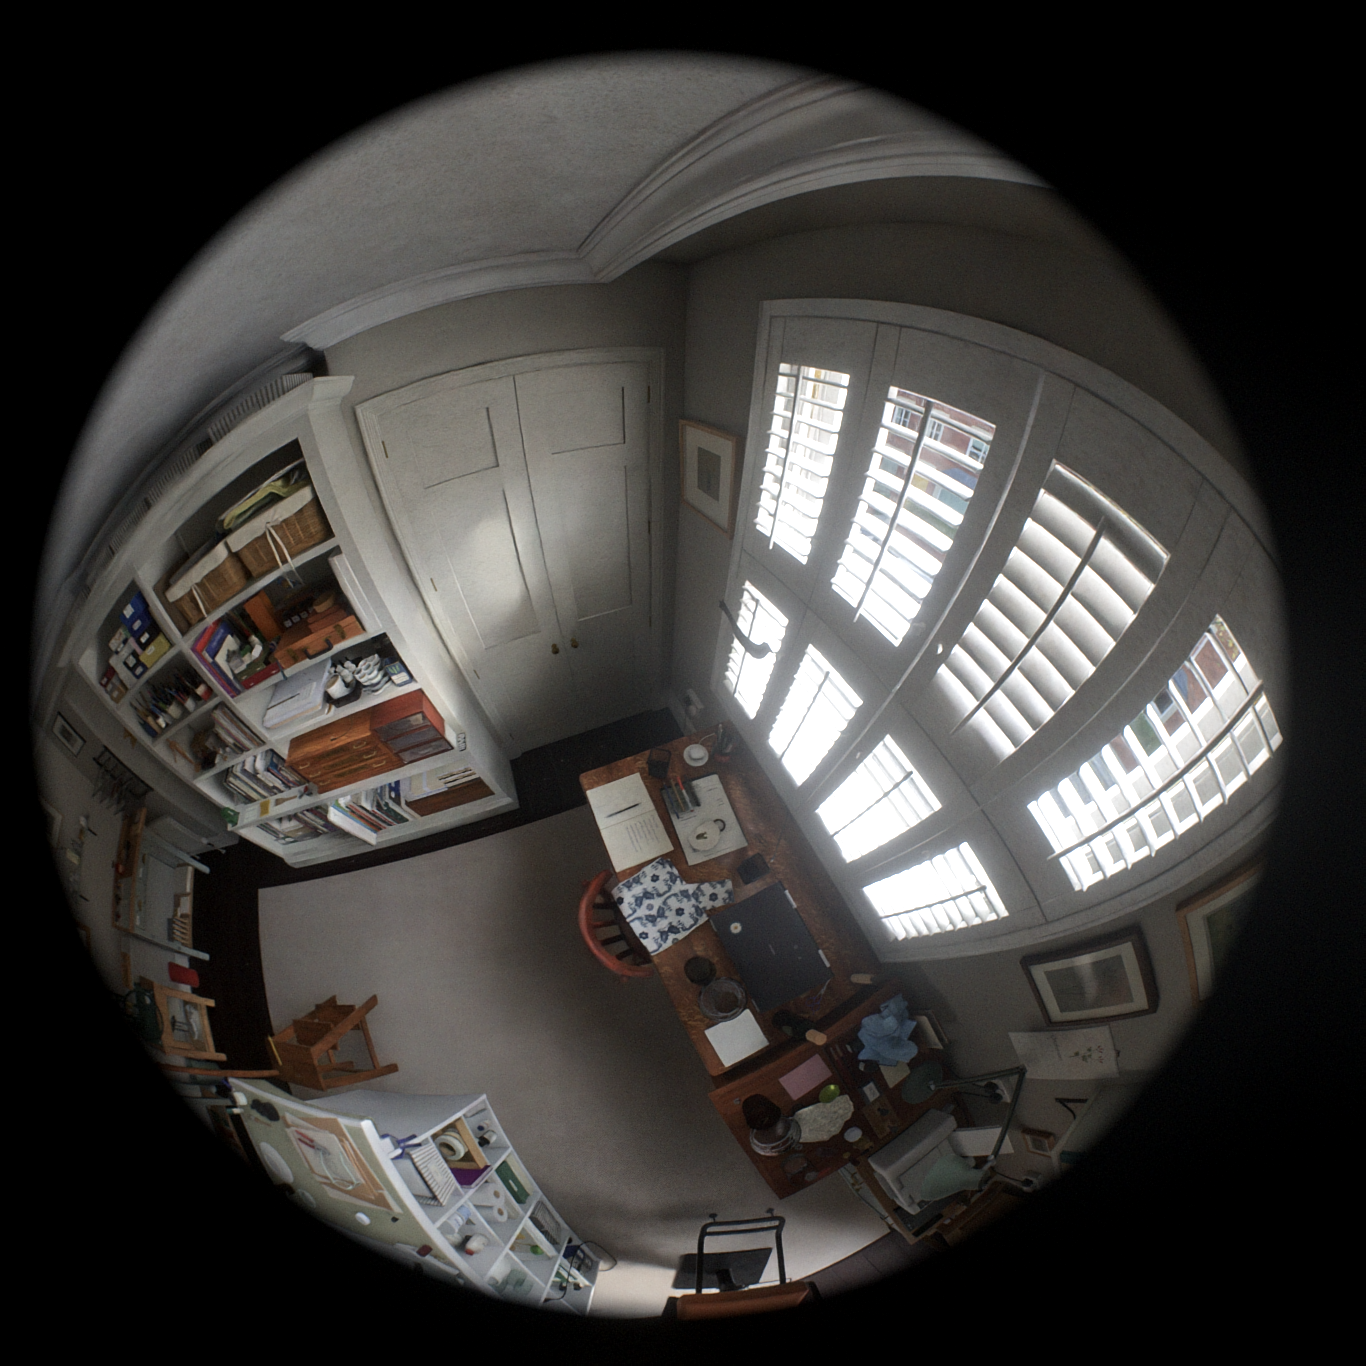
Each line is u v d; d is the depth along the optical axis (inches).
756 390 26.77
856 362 16.49
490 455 37.66
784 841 45.76
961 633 18.48
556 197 7.83
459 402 30.26
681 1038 45.20
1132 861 6.10
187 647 19.23
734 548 41.66
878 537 22.07
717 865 43.87
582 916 36.31
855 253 10.47
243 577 22.89
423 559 43.14
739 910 37.64
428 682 47.37
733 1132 17.82
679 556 61.89
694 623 65.36
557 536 50.63
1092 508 7.28
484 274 17.99
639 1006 49.65
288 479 21.45
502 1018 45.24
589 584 60.20
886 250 8.48
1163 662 5.02
